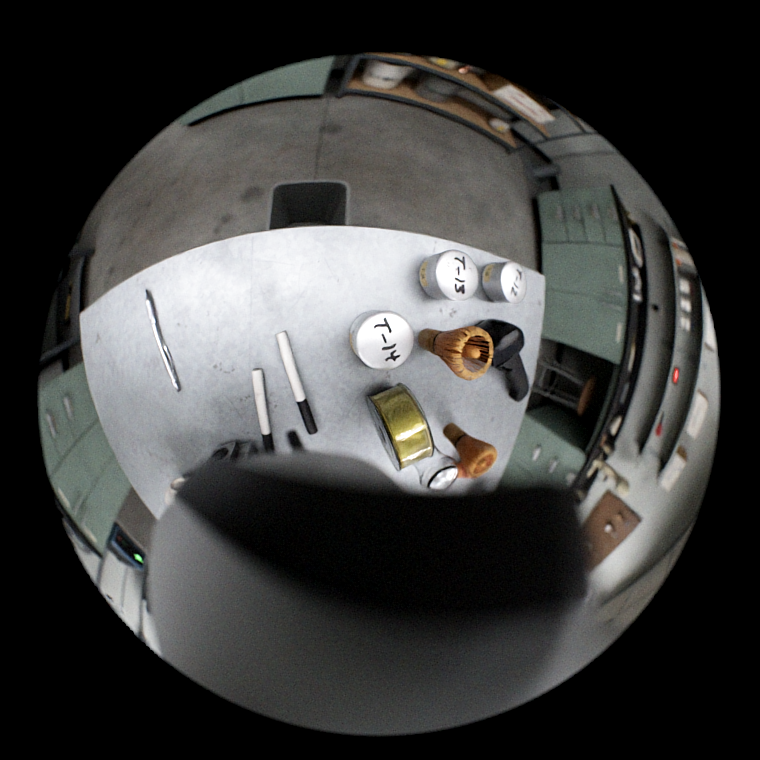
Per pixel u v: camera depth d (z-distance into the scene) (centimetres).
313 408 27.8
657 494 49.0
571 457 118.3
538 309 33.9
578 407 116.8
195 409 22.2
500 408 40.0
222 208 59.8
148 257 50.8
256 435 26.6
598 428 97.7
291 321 22.9
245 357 22.6
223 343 21.0
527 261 124.2
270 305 21.4
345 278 22.9
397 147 68.2
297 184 45.8
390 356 23.4
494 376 36.0
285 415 26.9
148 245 47.2
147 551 65.9
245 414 25.0
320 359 25.7
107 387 14.2
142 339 15.8
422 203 89.9
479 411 38.0
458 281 22.2
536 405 193.3
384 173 76.4
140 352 16.2
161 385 19.1
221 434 24.8
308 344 24.6
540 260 124.2
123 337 13.9
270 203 45.4
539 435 151.4
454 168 81.2
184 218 52.1
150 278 13.4
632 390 91.1
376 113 49.5
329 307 23.7
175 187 36.8
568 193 61.5
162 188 31.2
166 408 20.4
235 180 53.9
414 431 22.3
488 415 39.4
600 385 126.4
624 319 65.1
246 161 49.4
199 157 32.1
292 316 22.7
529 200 101.2
